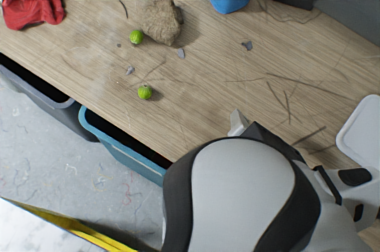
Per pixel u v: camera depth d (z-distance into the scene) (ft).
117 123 2.080
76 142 4.898
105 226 4.665
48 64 2.136
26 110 4.966
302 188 0.811
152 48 2.191
